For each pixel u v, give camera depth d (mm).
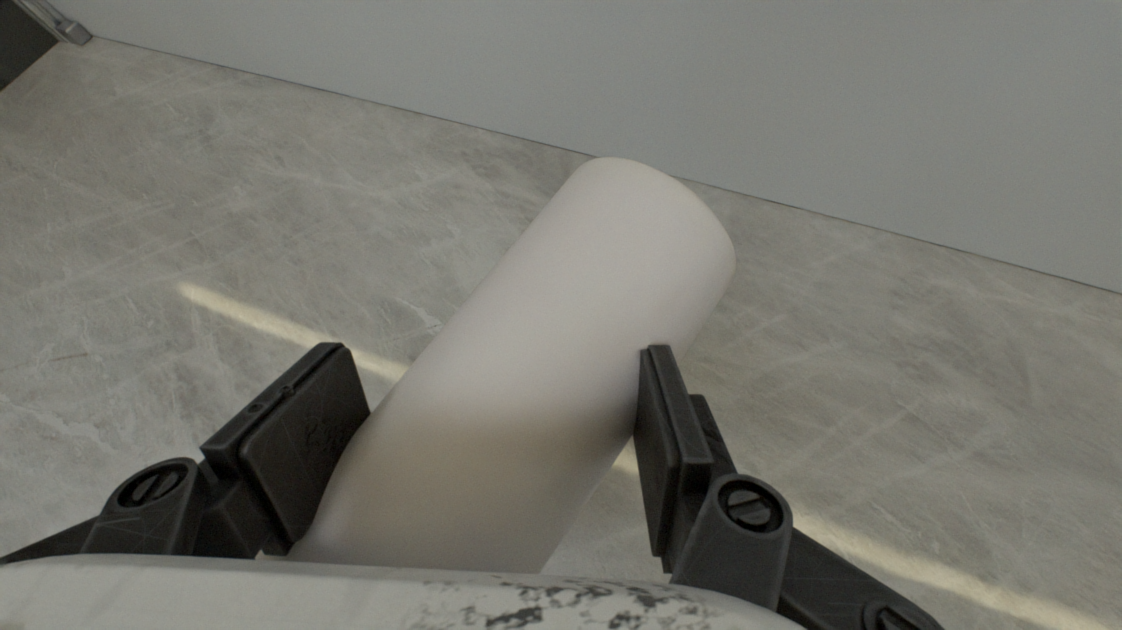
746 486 64
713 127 290
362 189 355
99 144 392
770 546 54
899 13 195
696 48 245
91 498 264
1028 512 239
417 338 299
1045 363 272
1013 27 184
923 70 213
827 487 249
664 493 70
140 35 429
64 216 358
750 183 323
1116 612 218
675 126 300
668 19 236
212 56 419
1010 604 222
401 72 348
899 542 236
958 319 287
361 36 327
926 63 209
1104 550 229
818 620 51
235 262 331
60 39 457
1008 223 273
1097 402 261
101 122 404
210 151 381
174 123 398
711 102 273
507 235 330
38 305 324
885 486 248
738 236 321
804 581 55
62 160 386
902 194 283
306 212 348
